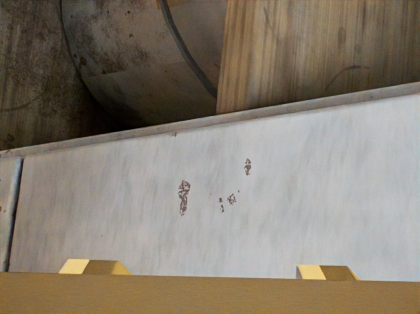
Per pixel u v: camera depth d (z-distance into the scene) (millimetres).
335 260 380
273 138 414
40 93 860
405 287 96
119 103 875
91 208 481
